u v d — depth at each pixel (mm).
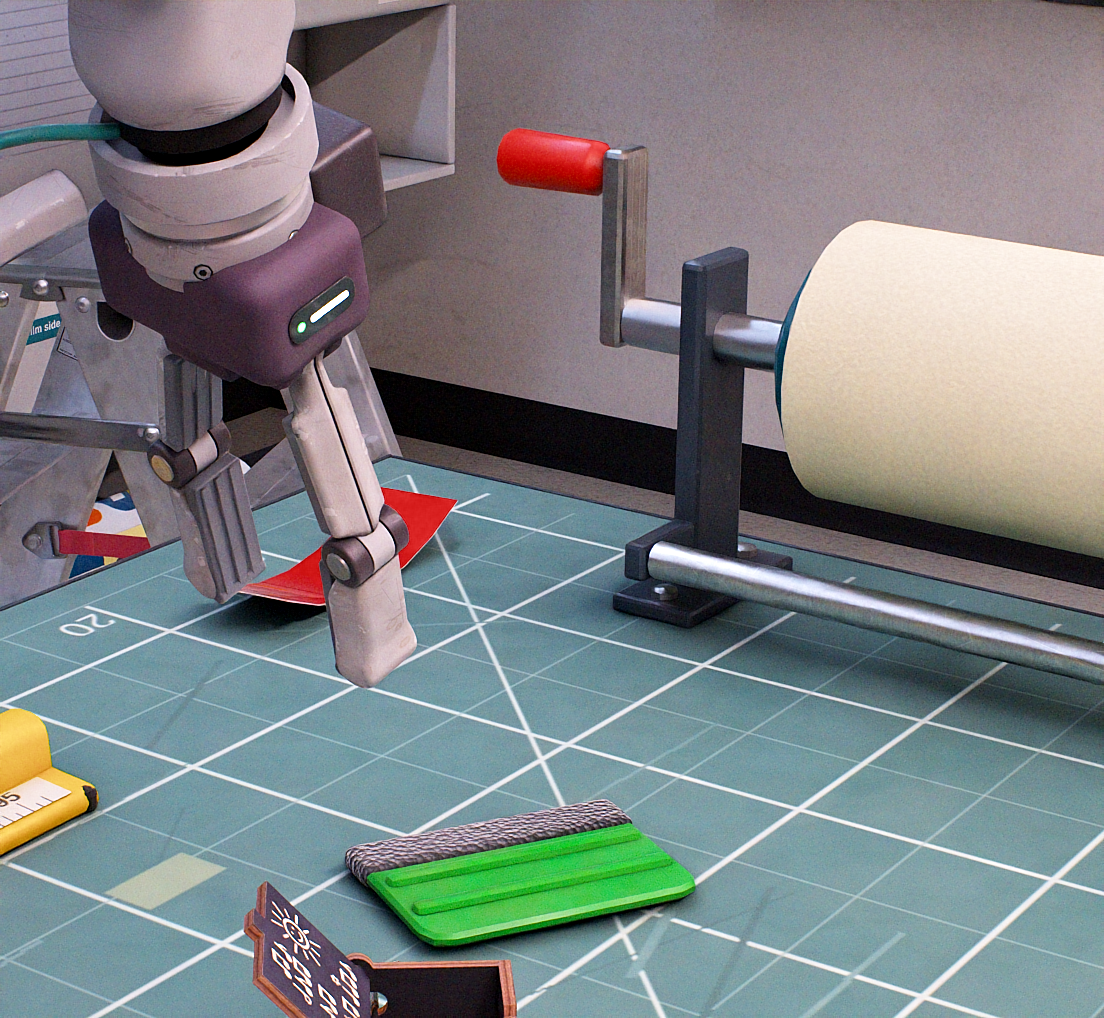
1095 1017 816
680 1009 818
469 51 4246
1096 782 985
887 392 1033
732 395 1150
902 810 960
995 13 3725
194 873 901
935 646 1116
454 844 904
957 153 3813
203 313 544
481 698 1053
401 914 861
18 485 2492
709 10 3983
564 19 4131
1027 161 3755
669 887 880
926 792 975
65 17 3158
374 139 563
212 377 599
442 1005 765
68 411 2726
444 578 1184
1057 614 1154
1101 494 994
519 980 834
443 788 971
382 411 2674
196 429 608
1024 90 3730
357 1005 736
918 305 1033
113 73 510
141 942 852
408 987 762
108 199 533
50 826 926
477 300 4361
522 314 4317
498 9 4195
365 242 4461
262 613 1138
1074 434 992
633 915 878
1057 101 3706
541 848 900
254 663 1084
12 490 2478
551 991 828
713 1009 819
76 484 2753
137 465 2294
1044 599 3801
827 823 949
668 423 4211
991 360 1010
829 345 1046
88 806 942
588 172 1141
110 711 1033
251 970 836
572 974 839
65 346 2709
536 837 913
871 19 3836
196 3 496
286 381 554
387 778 979
